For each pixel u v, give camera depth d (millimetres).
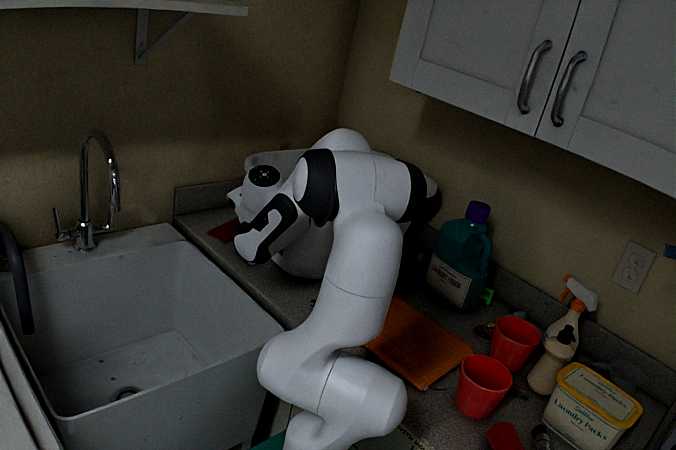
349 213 776
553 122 1000
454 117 1554
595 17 926
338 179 773
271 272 1426
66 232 1328
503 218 1498
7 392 824
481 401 1054
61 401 1302
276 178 1156
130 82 1335
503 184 1480
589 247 1337
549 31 995
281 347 852
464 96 1153
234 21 1455
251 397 1271
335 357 852
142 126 1413
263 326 1307
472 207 1364
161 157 1494
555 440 1074
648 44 875
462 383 1075
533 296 1453
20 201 1271
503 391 1041
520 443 981
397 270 781
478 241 1412
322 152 788
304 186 777
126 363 1474
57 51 1174
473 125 1514
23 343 1295
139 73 1340
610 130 949
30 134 1217
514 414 1124
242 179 1712
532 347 1201
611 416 993
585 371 1110
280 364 842
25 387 876
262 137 1709
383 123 1751
